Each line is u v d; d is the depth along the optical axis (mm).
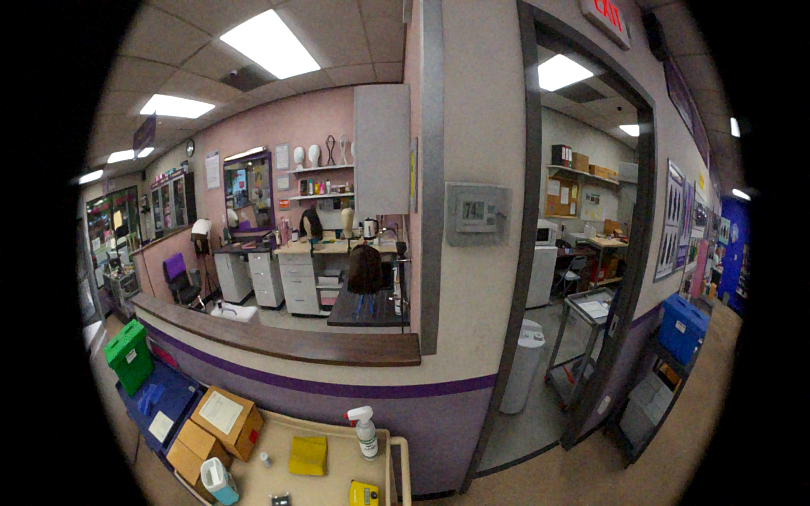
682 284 834
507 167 529
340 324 1299
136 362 347
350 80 2421
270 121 2543
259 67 1492
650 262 688
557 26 411
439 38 435
